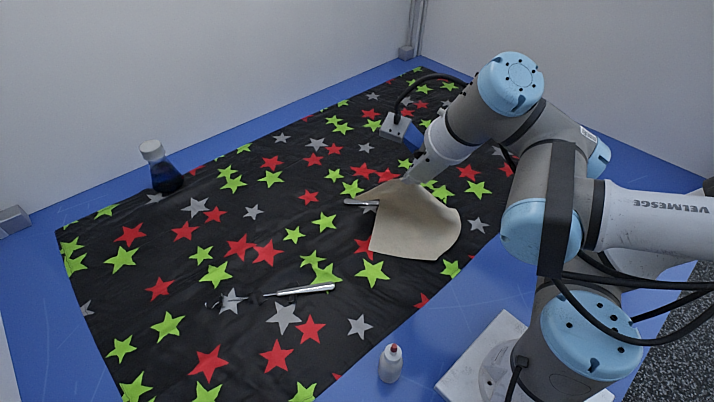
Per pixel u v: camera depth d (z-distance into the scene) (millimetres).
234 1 801
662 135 869
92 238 714
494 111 361
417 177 549
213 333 582
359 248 695
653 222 273
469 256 688
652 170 865
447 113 429
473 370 529
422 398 518
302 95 1080
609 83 899
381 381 533
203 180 827
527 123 365
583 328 360
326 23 998
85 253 689
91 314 603
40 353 559
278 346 568
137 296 627
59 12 618
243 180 833
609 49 865
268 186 819
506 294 634
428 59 1272
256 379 534
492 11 1030
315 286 635
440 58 1240
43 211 764
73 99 699
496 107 356
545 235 289
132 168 852
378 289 638
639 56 828
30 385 527
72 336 578
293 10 909
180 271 662
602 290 402
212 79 865
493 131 384
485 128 388
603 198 286
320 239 715
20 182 715
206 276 649
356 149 914
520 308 615
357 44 1117
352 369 545
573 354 345
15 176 704
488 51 1097
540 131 364
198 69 830
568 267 429
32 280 649
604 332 337
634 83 860
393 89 1124
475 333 585
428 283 647
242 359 554
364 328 589
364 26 1096
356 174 844
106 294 629
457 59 1192
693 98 793
